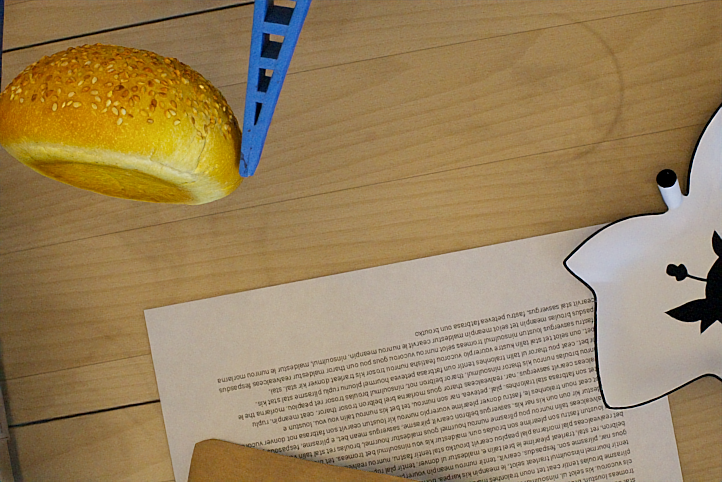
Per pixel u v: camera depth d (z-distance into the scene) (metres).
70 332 0.597
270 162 0.603
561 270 0.600
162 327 0.596
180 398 0.594
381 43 0.608
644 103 0.606
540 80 0.607
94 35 0.607
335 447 0.593
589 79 0.607
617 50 0.608
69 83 0.372
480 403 0.595
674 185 0.573
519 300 0.598
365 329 0.597
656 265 0.591
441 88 0.606
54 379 0.595
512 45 0.608
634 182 0.604
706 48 0.609
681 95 0.607
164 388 0.594
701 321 0.591
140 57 0.381
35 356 0.596
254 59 0.375
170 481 0.592
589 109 0.606
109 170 0.395
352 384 0.595
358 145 0.604
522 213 0.602
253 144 0.389
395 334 0.597
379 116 0.605
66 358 0.596
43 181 0.602
